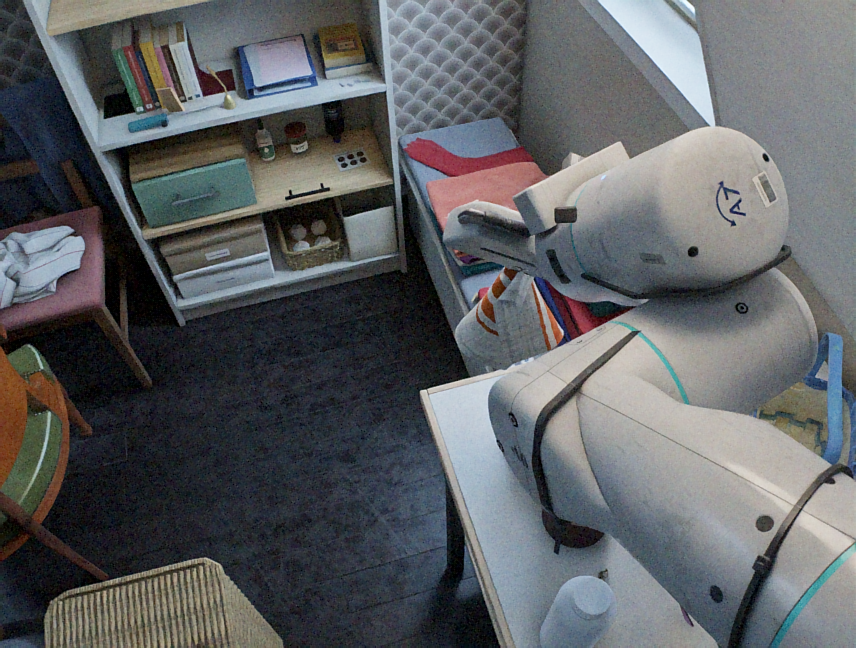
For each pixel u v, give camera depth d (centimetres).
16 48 172.4
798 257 119.1
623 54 162.1
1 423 134.1
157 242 219.6
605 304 151.5
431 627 175.9
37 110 176.4
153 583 124.9
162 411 214.3
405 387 218.7
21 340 231.2
